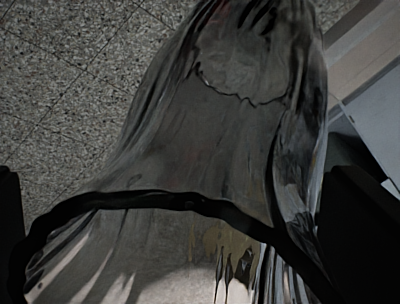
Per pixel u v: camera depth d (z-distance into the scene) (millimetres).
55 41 1392
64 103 1585
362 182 88
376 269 74
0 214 85
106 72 1534
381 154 1719
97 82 1556
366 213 78
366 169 1991
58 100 1568
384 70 1885
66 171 1856
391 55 461
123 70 1548
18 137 1645
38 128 1639
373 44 433
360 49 433
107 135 1764
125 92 1624
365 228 78
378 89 1819
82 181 1932
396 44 461
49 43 1392
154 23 1441
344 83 464
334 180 93
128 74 1566
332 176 94
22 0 1267
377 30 420
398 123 1712
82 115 1650
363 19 413
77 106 1612
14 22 1309
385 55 449
